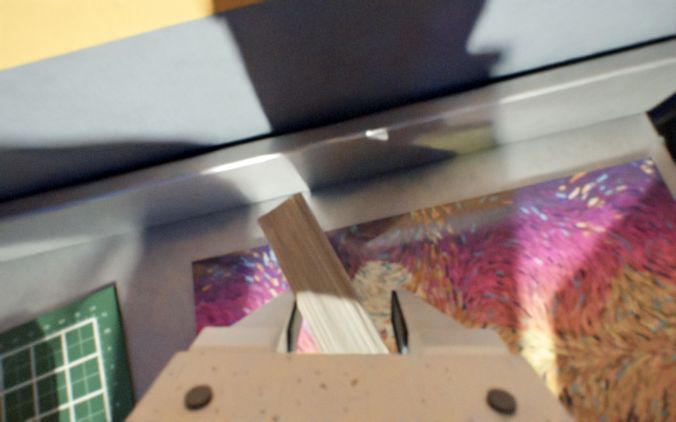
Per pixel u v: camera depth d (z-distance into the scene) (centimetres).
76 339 24.8
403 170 26.0
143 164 21.3
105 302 25.3
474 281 22.8
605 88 20.2
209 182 21.3
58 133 16.9
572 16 16.4
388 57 16.5
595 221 23.0
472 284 22.7
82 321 25.1
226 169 20.2
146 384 23.6
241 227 26.1
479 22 15.5
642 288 21.5
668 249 22.0
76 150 18.5
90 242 27.2
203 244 26.1
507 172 25.0
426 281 23.1
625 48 20.0
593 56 20.1
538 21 16.3
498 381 7.9
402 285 23.2
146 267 26.1
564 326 21.4
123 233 27.1
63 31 11.9
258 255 25.0
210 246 26.0
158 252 26.3
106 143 18.5
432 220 24.3
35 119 15.6
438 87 19.9
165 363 23.8
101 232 25.7
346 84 17.9
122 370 23.8
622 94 21.4
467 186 25.1
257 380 8.1
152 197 21.7
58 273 26.8
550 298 21.9
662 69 19.4
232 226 26.3
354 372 8.3
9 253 26.0
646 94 22.2
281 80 16.5
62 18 11.4
